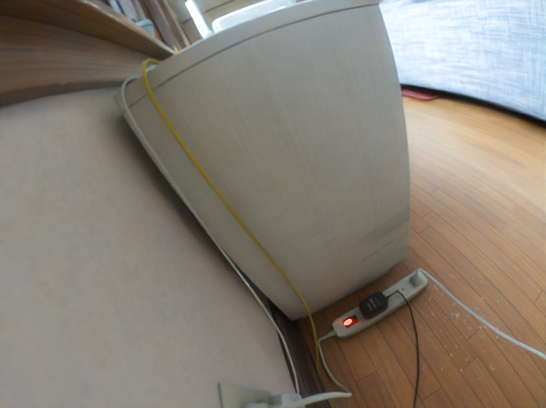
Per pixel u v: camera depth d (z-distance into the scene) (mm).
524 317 221
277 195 284
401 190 345
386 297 413
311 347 439
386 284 485
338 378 355
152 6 845
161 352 119
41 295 59
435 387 245
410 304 415
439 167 697
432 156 760
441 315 355
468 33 556
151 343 116
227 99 210
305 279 395
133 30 219
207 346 174
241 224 273
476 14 452
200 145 226
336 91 233
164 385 100
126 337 100
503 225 404
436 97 1144
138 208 189
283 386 259
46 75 84
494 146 618
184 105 200
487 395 165
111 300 106
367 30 199
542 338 157
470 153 665
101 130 169
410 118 1069
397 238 416
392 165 311
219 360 176
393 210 365
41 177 85
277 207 294
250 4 3900
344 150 276
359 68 223
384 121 268
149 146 190
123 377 77
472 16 477
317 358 402
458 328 310
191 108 204
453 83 829
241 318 285
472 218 482
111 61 194
